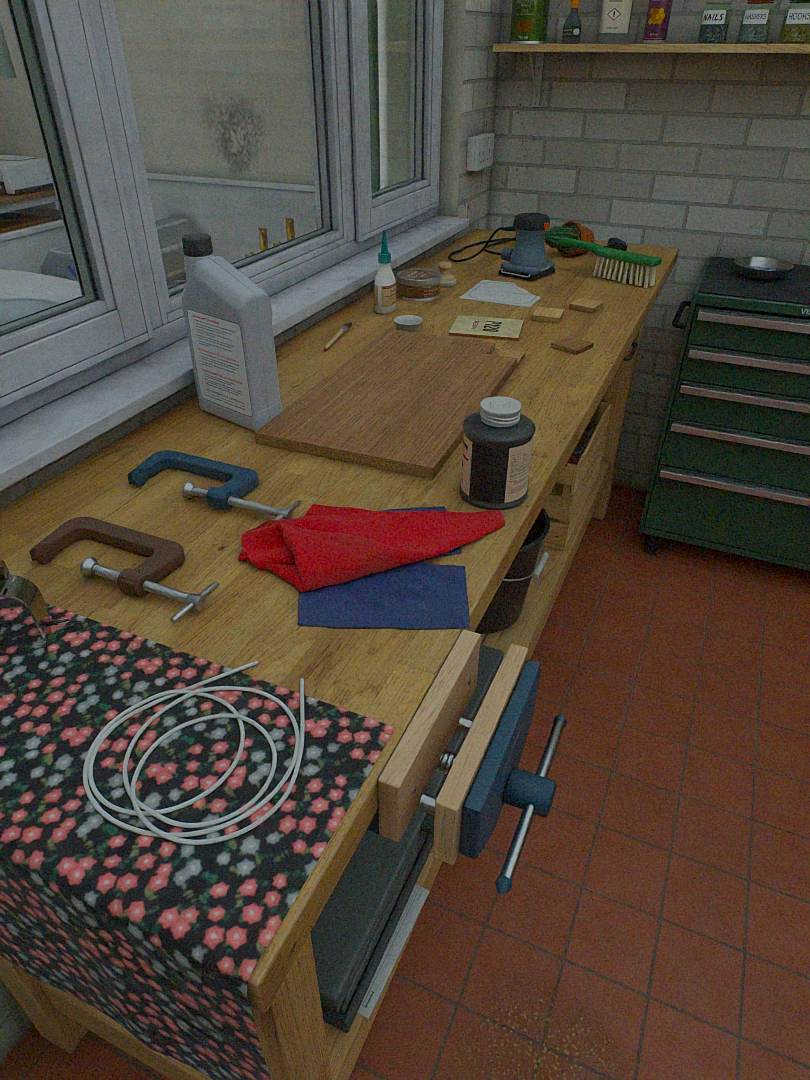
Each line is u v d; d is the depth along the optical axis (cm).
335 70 147.0
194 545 84.4
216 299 99.3
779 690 183.8
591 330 146.8
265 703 64.1
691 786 160.1
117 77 99.2
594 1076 115.3
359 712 63.4
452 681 66.5
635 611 209.2
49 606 75.1
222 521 88.6
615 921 135.6
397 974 127.9
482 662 145.0
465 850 59.6
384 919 107.3
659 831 151.0
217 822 54.1
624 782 161.0
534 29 191.9
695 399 197.7
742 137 196.5
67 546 84.2
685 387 194.4
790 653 194.8
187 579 79.0
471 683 73.2
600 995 125.1
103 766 58.6
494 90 213.2
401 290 163.9
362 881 107.1
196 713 63.2
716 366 190.8
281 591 77.3
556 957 130.3
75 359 102.7
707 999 124.6
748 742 170.2
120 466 100.0
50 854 51.9
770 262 197.4
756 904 138.3
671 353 234.4
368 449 100.3
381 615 73.6
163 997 54.0
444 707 64.7
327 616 73.6
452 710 68.1
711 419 198.7
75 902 50.5
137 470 94.2
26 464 88.9
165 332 119.7
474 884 141.6
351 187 163.2
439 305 160.7
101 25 95.0
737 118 194.7
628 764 165.0
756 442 194.3
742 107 193.0
